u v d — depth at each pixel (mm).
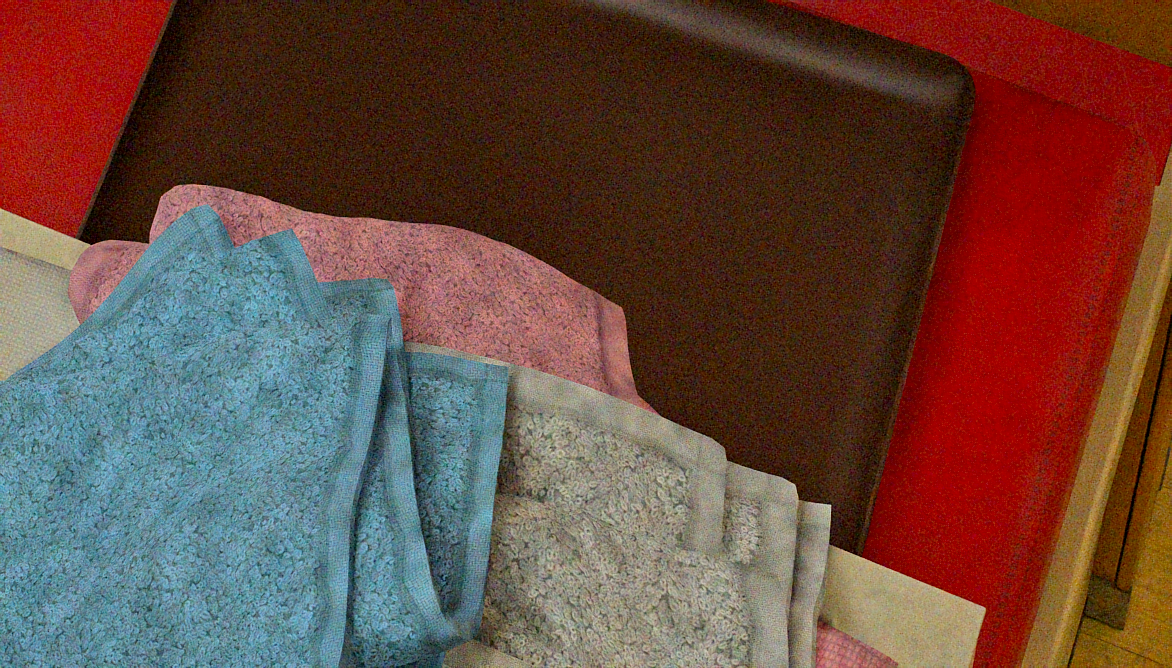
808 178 1429
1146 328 1462
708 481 994
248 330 961
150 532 934
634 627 953
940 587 1333
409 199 1420
